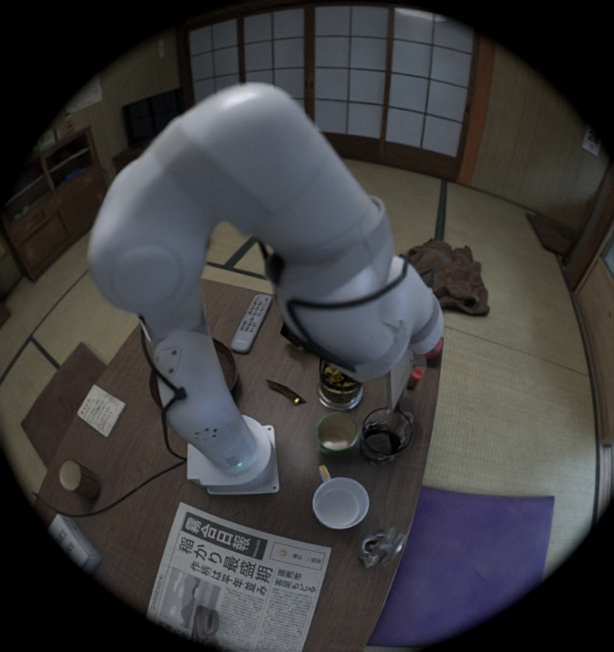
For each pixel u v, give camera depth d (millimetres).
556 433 807
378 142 2221
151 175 116
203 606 283
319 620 304
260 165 130
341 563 378
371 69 1714
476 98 1533
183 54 1833
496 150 1783
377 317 229
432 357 617
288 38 1640
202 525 406
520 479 722
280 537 404
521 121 1487
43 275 1426
